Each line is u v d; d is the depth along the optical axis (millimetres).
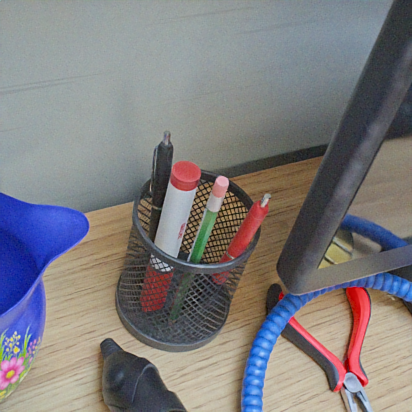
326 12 580
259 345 511
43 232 427
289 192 650
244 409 486
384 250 444
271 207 634
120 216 594
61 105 523
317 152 723
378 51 332
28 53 477
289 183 657
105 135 567
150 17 502
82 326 522
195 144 626
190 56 546
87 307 533
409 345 569
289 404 515
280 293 552
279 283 582
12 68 480
